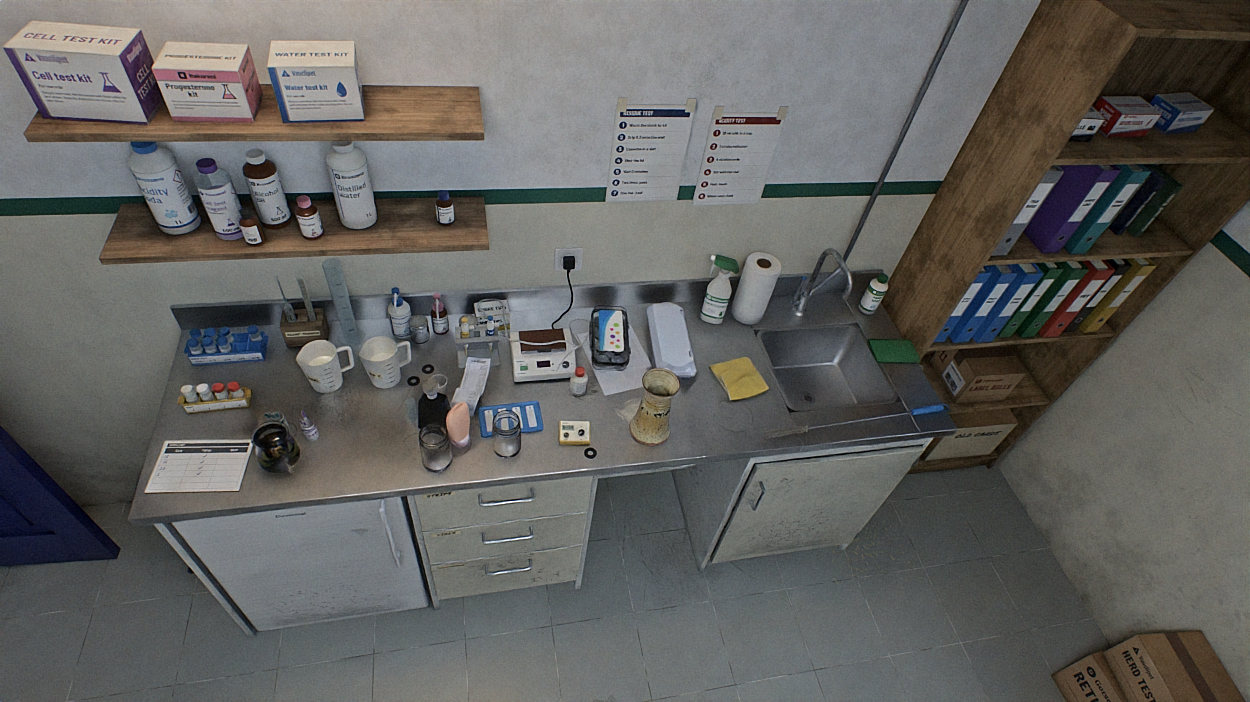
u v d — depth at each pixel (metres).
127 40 1.295
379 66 1.534
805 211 2.117
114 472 2.411
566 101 1.686
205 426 1.775
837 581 2.676
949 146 2.033
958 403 2.686
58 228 1.676
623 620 2.479
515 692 2.280
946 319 2.178
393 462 1.771
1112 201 1.929
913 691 2.435
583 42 1.583
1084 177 1.900
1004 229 1.907
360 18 1.451
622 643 2.425
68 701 2.114
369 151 1.684
